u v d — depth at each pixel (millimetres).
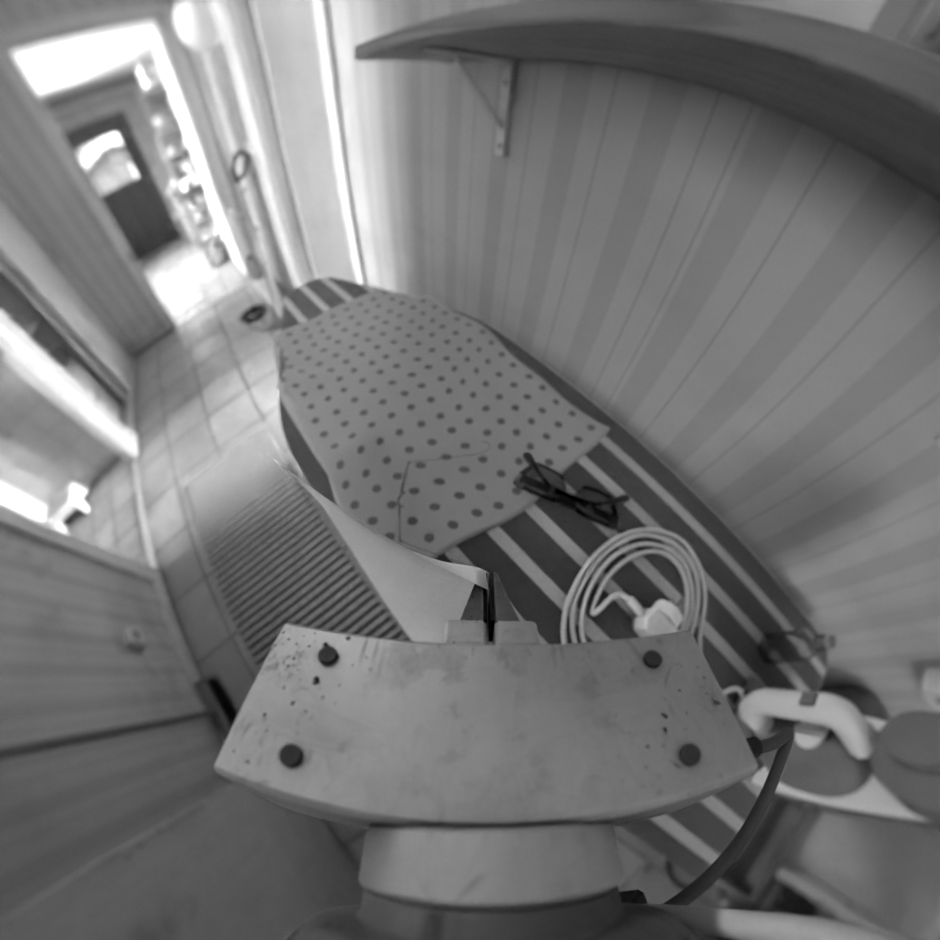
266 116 668
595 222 307
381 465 374
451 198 432
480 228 439
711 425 356
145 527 1093
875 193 88
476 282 533
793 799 147
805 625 296
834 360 190
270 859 384
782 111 96
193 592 1004
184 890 185
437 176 414
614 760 55
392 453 383
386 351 470
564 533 350
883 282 119
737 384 297
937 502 138
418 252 594
